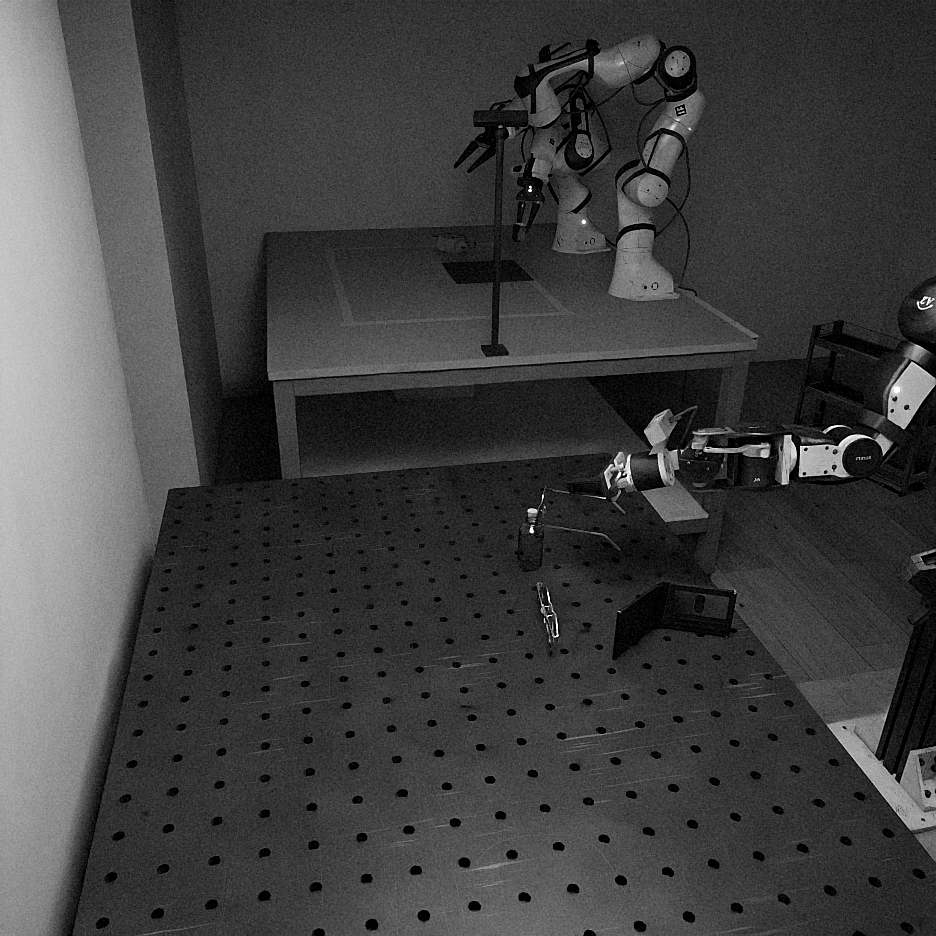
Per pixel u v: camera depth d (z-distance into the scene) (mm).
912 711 1303
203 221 3594
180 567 1375
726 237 4109
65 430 1202
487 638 1233
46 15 1296
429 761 1017
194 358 2894
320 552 1418
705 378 4233
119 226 2375
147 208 2369
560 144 2843
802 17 3726
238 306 3780
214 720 1074
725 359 2351
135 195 2348
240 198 3584
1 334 969
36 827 944
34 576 1012
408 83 3520
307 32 3364
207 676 1146
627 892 866
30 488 1025
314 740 1045
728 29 3685
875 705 1516
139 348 2534
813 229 4183
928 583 862
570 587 1336
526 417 3202
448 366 2185
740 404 2425
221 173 3526
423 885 871
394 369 2159
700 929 831
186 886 867
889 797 1321
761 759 1025
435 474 1668
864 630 2467
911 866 896
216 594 1311
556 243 3253
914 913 848
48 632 1047
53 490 1119
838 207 4159
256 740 1045
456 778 995
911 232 4238
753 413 3853
